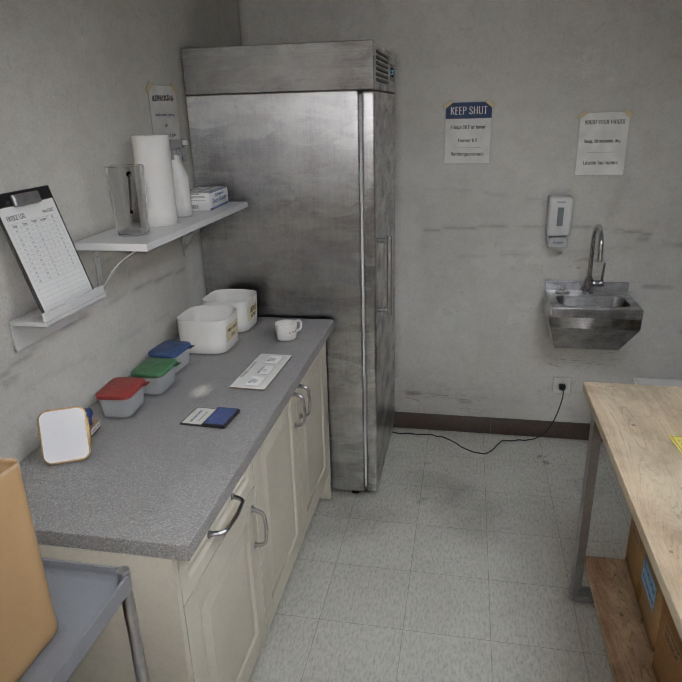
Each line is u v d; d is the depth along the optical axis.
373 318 2.656
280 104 2.423
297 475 2.327
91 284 1.770
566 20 2.777
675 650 1.643
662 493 1.492
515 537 2.679
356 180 2.469
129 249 1.768
